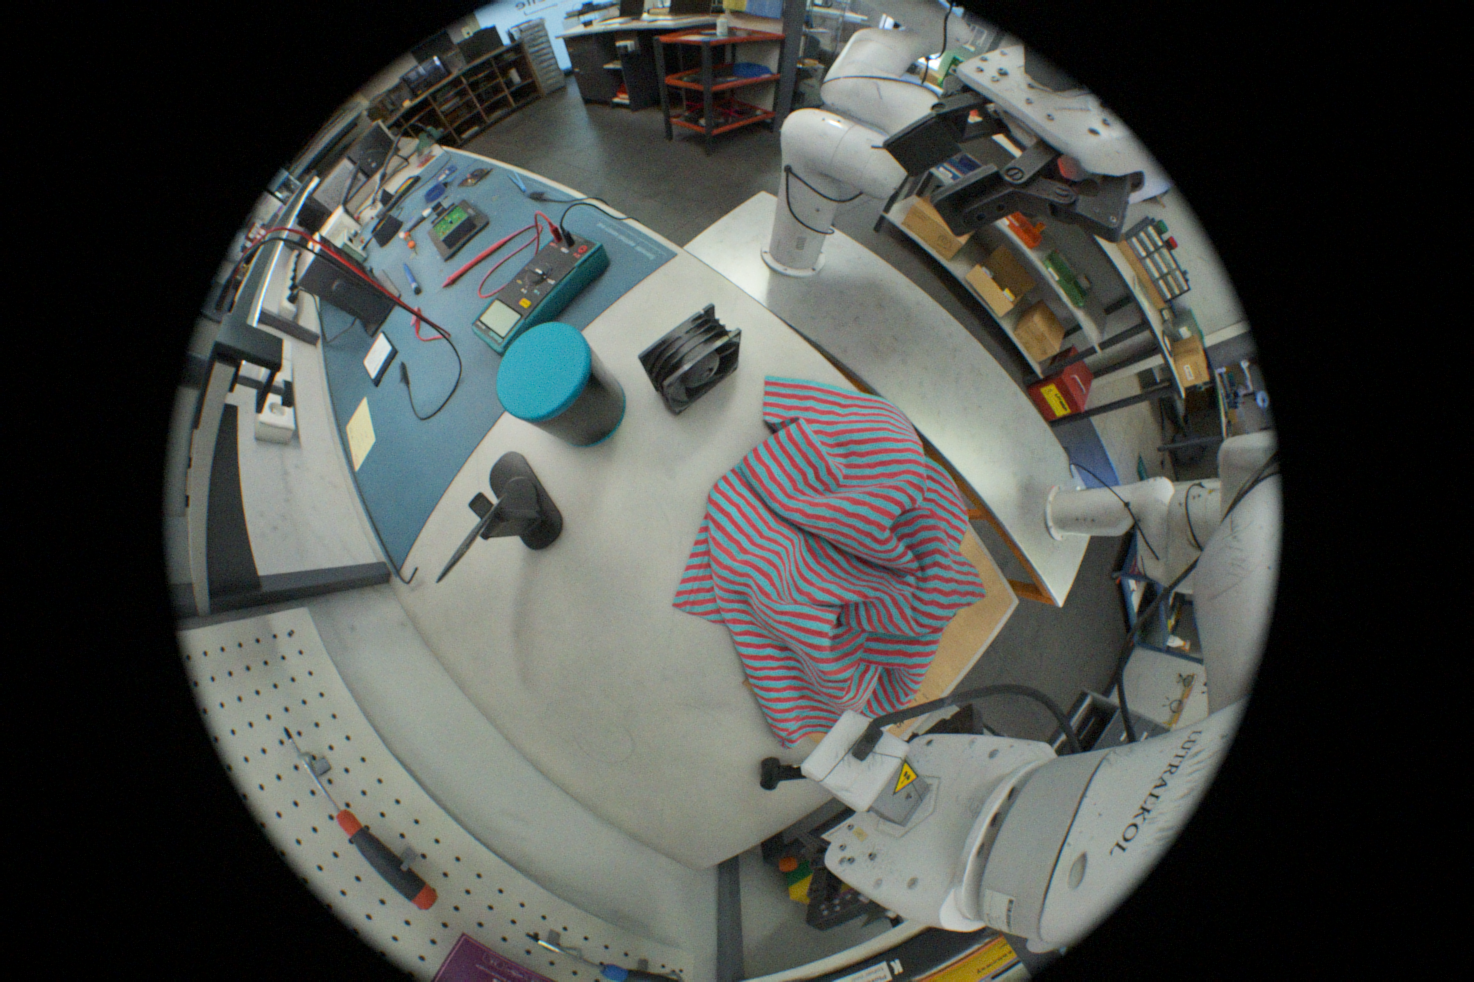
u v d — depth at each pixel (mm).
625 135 1276
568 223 334
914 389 514
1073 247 636
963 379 515
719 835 321
